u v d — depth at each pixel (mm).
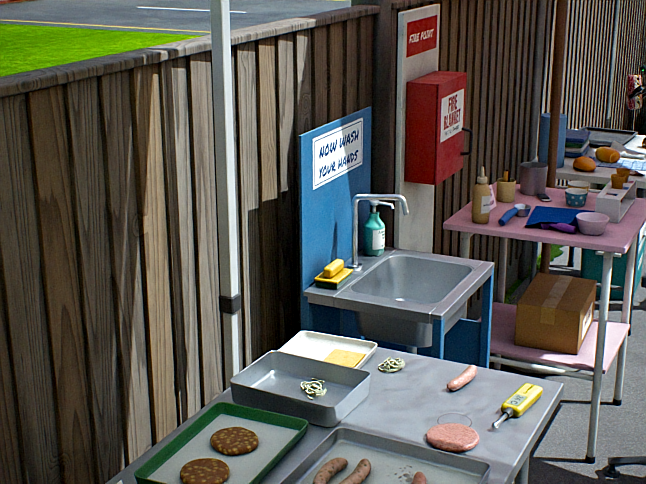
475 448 1856
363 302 2496
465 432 1888
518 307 3511
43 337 1896
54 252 1884
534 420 1957
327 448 1837
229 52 2104
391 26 3182
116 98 1989
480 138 4183
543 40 4910
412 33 2942
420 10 2976
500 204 3597
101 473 2108
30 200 1815
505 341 3591
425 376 2141
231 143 2160
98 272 2015
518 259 5112
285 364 2143
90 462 2081
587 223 3232
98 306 2028
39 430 1916
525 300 3532
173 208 2216
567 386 4010
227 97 2120
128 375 2146
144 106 2070
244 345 2598
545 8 4863
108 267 2048
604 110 6523
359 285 2648
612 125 6889
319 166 2554
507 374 2150
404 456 1820
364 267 2732
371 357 2232
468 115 4013
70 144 1886
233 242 2224
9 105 1731
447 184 3883
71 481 2021
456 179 3976
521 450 1849
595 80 6164
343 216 2730
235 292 2262
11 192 1762
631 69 7221
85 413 2043
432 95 2927
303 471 1759
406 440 1884
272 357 2149
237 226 2494
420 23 2988
